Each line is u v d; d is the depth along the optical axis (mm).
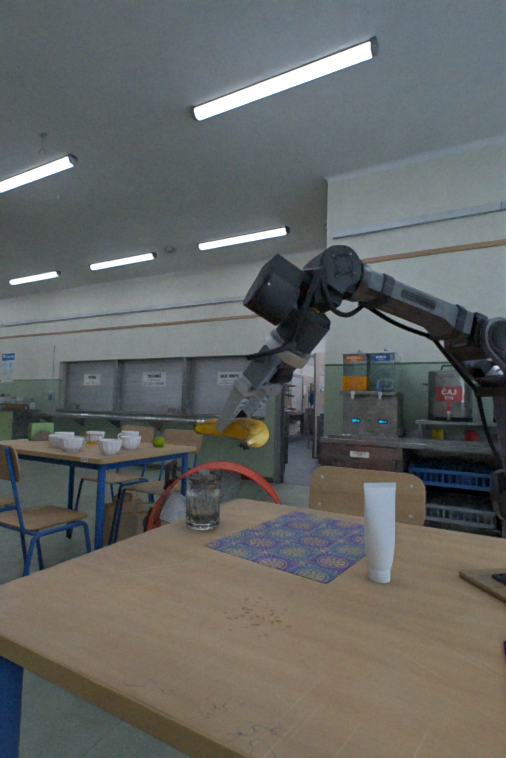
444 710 396
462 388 2761
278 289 515
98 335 7289
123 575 682
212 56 2462
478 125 2998
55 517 2055
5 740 565
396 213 3444
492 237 3103
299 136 3173
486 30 2247
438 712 393
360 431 3098
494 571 719
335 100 2790
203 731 363
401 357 3222
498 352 607
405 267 3383
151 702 396
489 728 375
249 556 779
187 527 954
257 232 4945
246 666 454
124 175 3787
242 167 3609
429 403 2904
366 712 390
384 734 365
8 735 568
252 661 463
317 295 533
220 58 2475
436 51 2387
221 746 350
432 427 3214
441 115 2906
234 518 1039
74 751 1233
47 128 3157
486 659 478
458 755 344
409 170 3417
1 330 8652
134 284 6962
